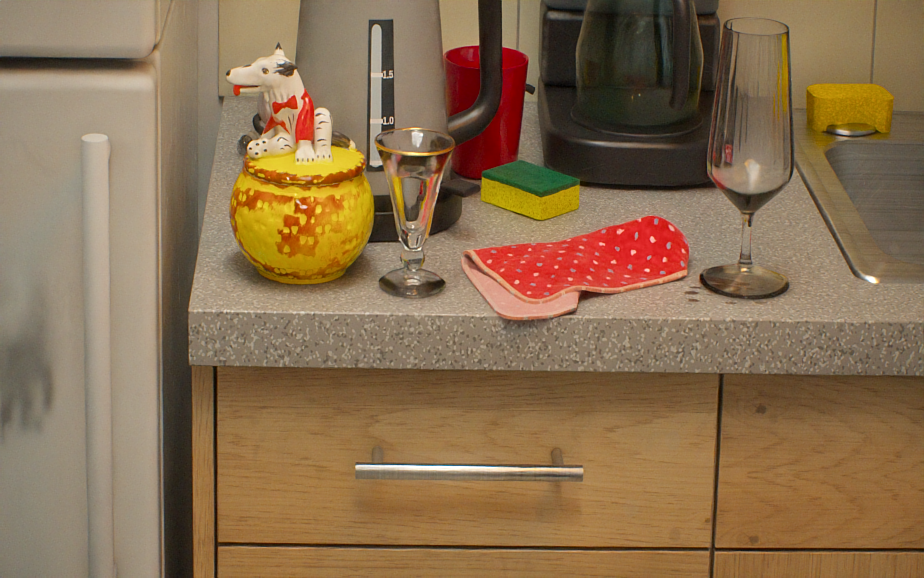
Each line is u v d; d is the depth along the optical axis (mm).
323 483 2149
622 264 2178
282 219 2091
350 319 2073
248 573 2166
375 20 2209
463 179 2414
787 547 2185
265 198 2099
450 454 2148
